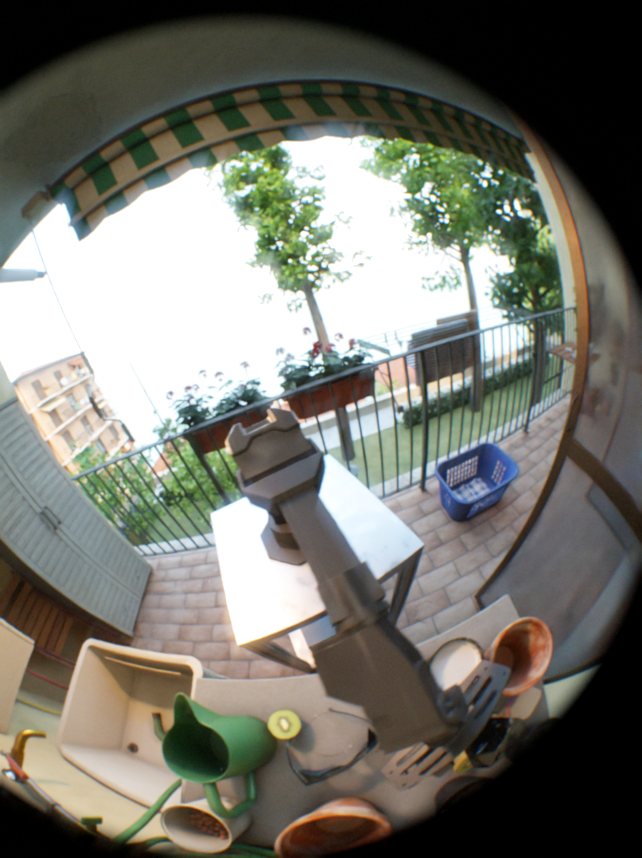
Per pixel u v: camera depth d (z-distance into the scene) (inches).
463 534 38.85
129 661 20.46
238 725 7.14
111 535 60.03
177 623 51.04
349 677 3.84
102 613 44.19
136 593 58.43
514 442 45.91
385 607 4.80
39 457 45.31
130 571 60.60
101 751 8.00
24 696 14.45
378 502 22.92
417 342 44.91
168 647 44.91
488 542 32.98
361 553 19.12
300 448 11.02
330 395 46.74
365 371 45.90
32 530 37.07
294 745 6.61
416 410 407.08
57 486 48.28
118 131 15.90
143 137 18.50
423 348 37.69
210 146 22.42
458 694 2.18
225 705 10.72
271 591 19.67
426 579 36.47
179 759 4.67
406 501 55.71
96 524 56.38
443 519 45.20
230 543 26.84
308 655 31.11
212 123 18.66
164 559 73.95
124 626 47.98
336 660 4.41
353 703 3.21
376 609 4.75
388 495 56.42
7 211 18.21
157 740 12.57
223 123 18.75
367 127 15.96
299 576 19.94
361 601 5.27
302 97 12.96
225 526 29.60
